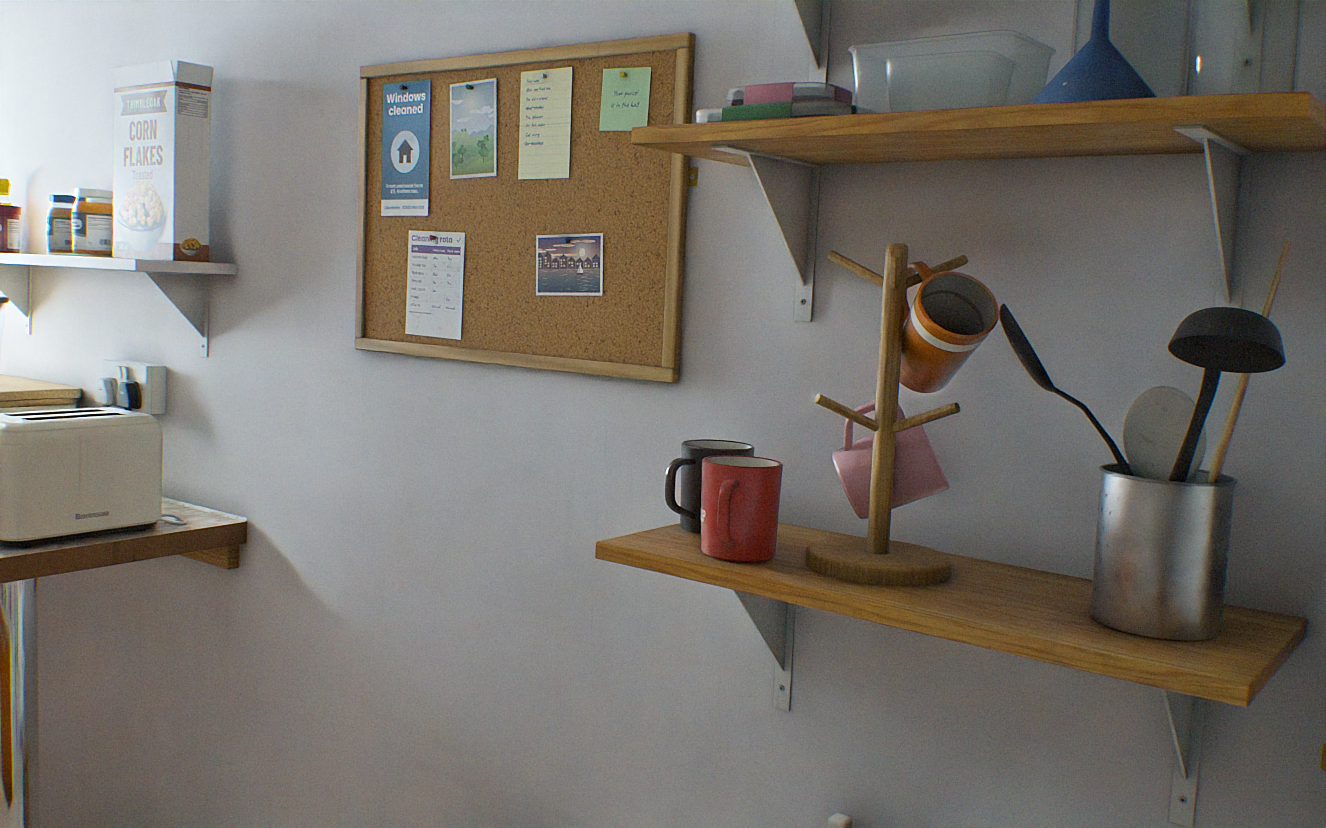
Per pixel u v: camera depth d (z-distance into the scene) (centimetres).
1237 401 97.9
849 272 134.5
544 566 164.3
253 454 203.1
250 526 204.4
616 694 157.5
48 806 251.8
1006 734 126.0
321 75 188.1
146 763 227.3
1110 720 119.6
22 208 247.1
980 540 126.7
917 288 129.7
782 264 139.7
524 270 162.8
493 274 166.3
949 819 130.3
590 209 155.3
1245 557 111.5
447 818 177.9
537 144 160.1
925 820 132.0
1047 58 120.5
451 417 174.1
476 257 168.1
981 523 126.6
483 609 171.7
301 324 193.9
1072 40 119.0
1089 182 118.6
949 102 126.8
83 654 239.7
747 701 145.2
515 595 167.8
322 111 188.4
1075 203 119.4
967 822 129.0
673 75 146.5
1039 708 123.8
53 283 240.6
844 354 135.3
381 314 180.6
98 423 185.9
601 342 155.2
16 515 176.7
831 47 134.8
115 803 234.9
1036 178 121.6
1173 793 115.9
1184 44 112.8
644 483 153.3
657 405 151.5
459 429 173.2
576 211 156.7
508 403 167.1
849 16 133.3
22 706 181.2
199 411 212.0
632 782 156.5
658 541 127.4
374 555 185.5
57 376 241.2
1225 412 112.1
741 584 115.1
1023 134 104.8
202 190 199.5
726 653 146.8
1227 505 100.0
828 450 137.1
